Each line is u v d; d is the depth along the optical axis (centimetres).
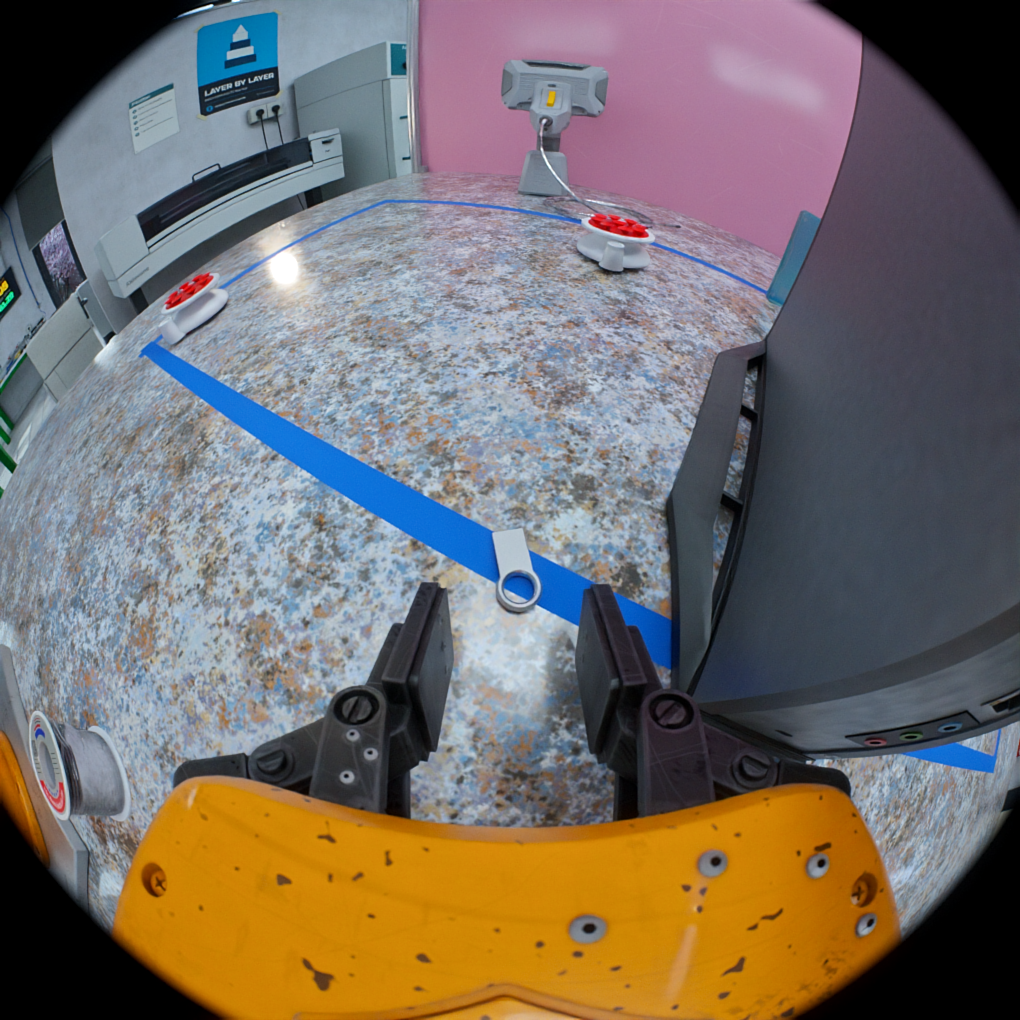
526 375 19.3
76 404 20.0
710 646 10.7
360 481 15.4
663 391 19.3
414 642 7.5
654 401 18.8
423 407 17.8
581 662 9.7
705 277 30.4
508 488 15.5
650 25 16.6
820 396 10.1
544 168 40.7
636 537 14.5
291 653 11.4
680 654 11.2
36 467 15.3
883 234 5.3
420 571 13.4
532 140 48.7
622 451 16.8
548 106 31.2
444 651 9.4
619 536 14.5
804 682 5.2
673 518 14.2
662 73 26.0
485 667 11.7
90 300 126.9
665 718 5.8
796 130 22.4
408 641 7.5
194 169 61.4
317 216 42.1
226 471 15.5
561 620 12.7
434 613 8.7
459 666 11.7
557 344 21.0
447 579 13.3
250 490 14.9
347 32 50.0
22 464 15.5
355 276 26.5
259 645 11.4
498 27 24.8
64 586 10.5
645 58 24.3
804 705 5.9
